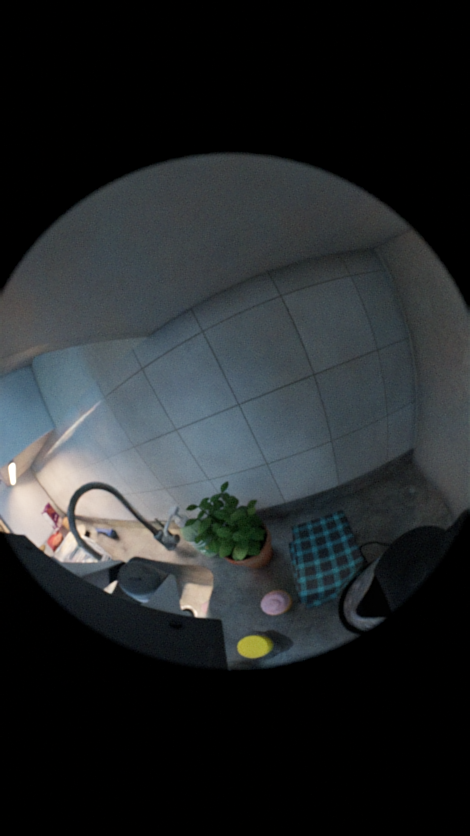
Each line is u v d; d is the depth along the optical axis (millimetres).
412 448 320
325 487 398
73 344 149
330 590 193
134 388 365
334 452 357
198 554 427
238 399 342
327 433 342
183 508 501
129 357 339
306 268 231
